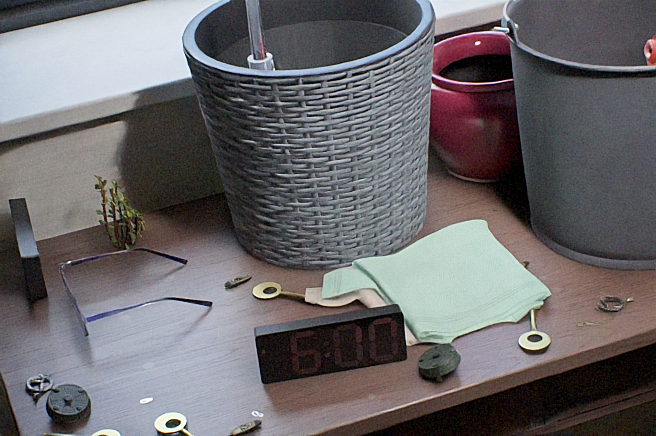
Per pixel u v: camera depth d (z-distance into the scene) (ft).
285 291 5.836
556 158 5.637
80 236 6.426
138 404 5.332
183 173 6.682
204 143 6.653
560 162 5.630
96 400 5.380
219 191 6.785
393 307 5.319
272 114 5.580
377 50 6.278
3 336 5.808
